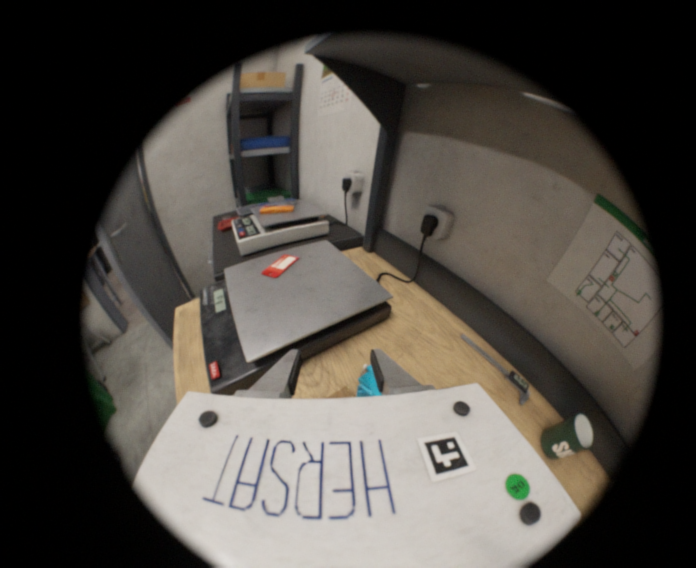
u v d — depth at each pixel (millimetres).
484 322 439
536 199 255
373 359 117
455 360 403
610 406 218
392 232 611
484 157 290
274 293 362
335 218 809
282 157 1071
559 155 174
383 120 340
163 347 1116
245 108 678
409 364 382
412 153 413
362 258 644
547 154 191
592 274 219
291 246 582
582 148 129
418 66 175
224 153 951
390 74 231
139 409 732
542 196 243
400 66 187
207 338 296
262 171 1268
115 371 794
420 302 523
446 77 194
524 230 304
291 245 586
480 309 435
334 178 725
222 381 251
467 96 224
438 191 418
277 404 54
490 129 243
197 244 1291
